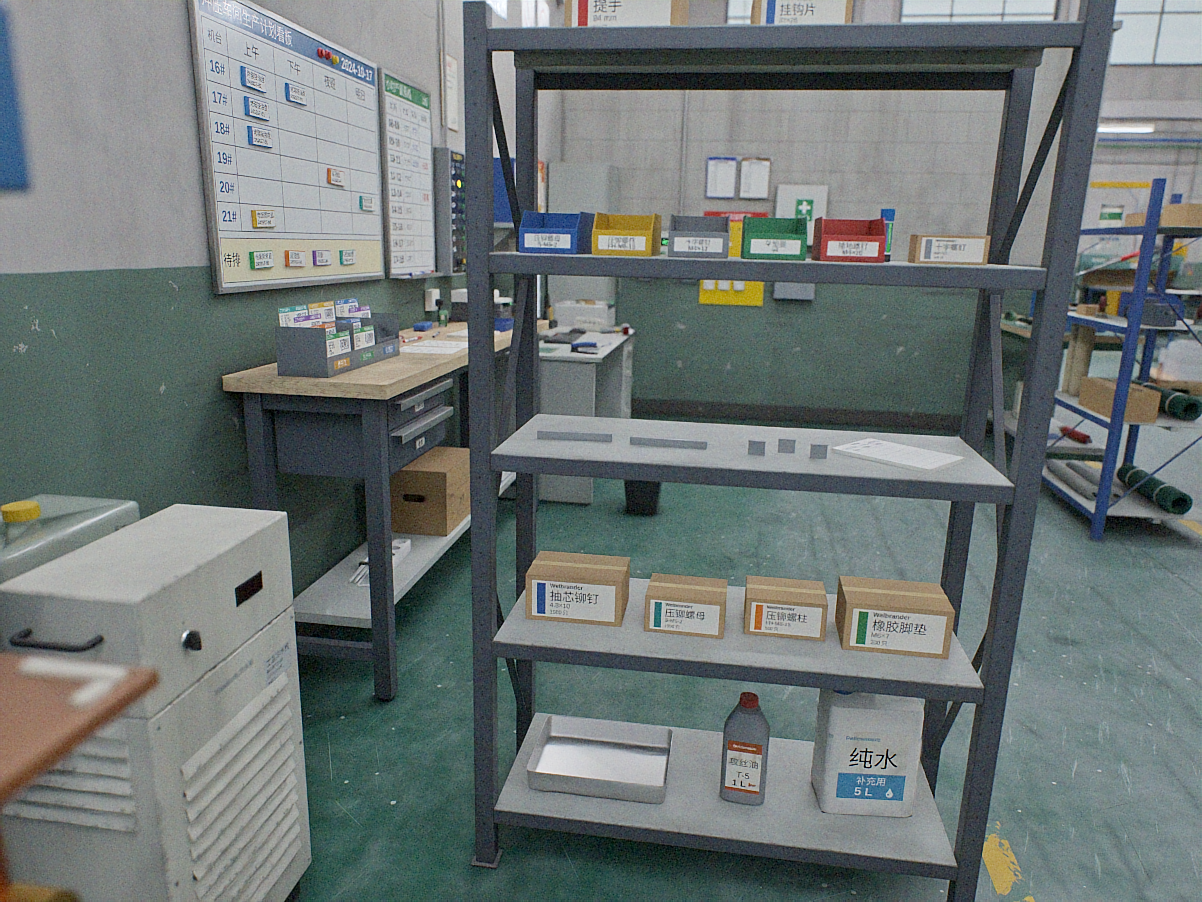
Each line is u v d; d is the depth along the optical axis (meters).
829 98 5.808
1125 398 3.728
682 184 6.067
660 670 1.611
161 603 1.183
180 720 1.241
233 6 2.138
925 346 6.103
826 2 1.396
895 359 6.157
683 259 1.423
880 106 5.772
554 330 5.150
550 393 4.113
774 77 1.666
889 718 1.691
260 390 2.185
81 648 1.120
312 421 2.276
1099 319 4.078
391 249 3.206
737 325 6.269
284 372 2.214
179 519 1.455
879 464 1.545
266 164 2.330
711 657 1.606
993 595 1.508
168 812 1.227
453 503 3.052
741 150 5.973
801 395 6.321
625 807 1.758
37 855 1.265
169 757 1.221
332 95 2.676
